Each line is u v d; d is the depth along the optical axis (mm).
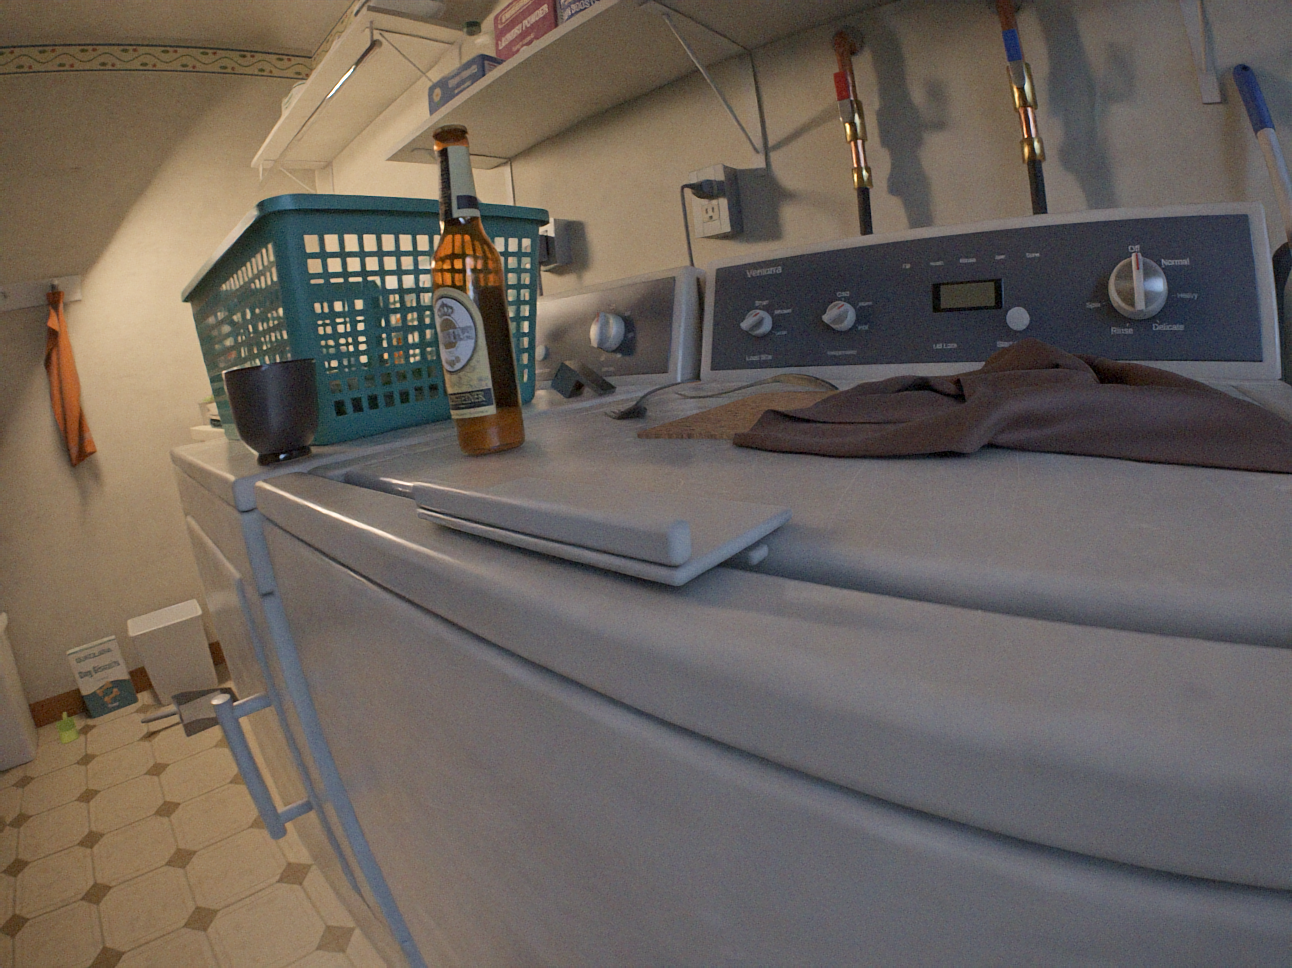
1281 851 51
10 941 609
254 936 810
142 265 1682
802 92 826
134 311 1679
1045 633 105
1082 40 548
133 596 1705
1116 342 479
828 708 107
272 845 1064
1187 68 471
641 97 1027
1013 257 550
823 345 702
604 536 162
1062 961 77
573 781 175
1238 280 394
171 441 1812
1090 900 74
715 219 936
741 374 782
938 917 96
